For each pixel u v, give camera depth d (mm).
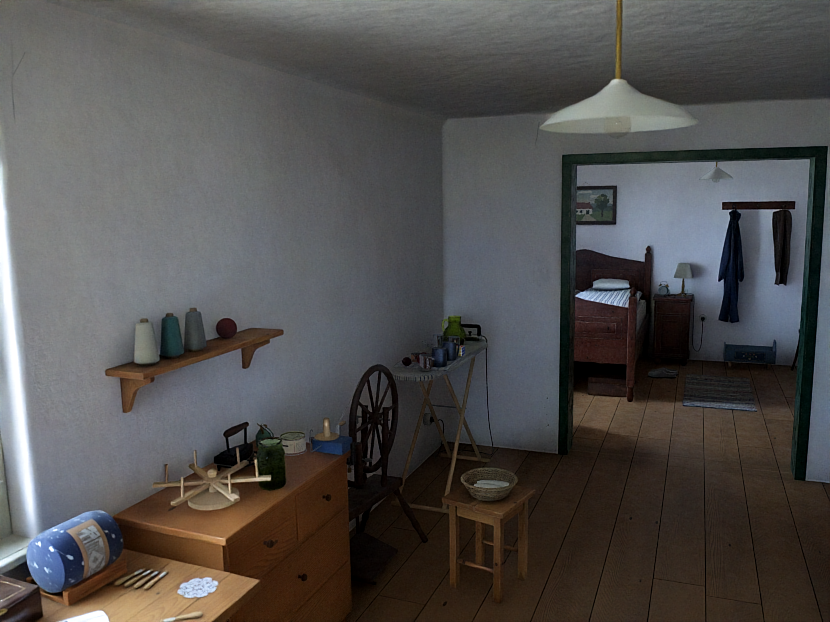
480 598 3185
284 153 3120
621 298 6872
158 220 2405
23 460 1972
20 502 2004
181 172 2502
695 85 3667
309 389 3407
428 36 2533
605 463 4816
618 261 8016
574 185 4825
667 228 7819
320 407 3515
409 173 4469
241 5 2093
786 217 7253
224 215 2742
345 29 2410
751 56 2928
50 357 2014
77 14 2028
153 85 2353
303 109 3253
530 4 2137
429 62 3002
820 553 3507
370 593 3242
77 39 2052
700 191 7638
